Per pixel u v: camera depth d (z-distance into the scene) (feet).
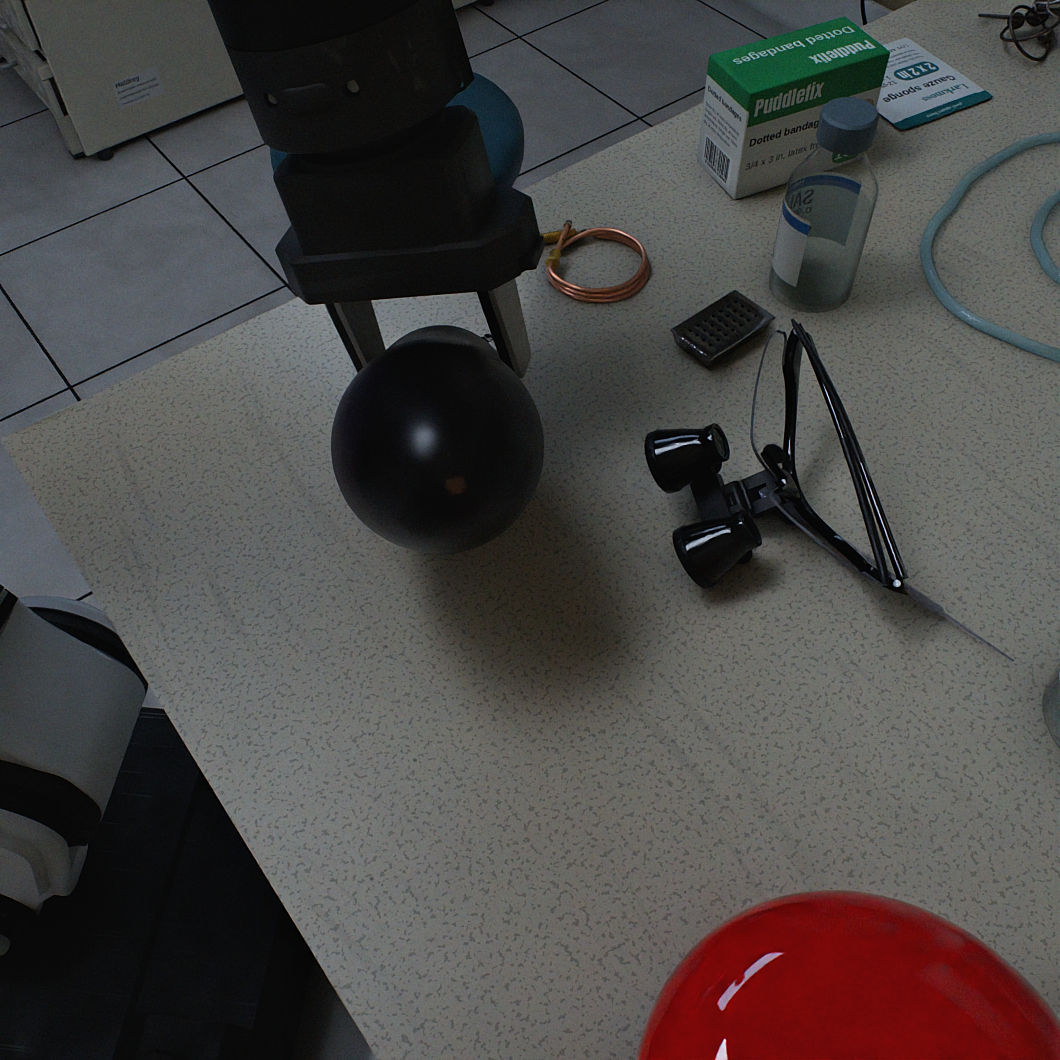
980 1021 1.121
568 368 1.991
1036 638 1.617
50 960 3.754
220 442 1.910
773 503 1.692
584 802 1.487
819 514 1.770
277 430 1.923
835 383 1.945
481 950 1.374
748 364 1.981
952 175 2.297
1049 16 2.664
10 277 6.828
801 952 1.173
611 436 1.887
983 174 2.295
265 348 2.050
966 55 2.572
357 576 1.727
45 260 6.918
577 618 1.666
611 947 1.371
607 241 2.205
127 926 3.815
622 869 1.430
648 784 1.500
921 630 1.632
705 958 1.205
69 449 1.912
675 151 2.382
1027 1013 1.140
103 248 6.970
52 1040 3.598
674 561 1.724
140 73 7.322
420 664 1.627
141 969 3.685
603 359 2.002
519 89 7.912
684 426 1.895
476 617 1.673
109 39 7.055
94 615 2.816
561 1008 1.329
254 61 1.358
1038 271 2.106
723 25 8.349
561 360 2.004
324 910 1.411
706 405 1.924
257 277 6.747
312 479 1.852
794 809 1.471
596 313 2.077
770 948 1.184
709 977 1.180
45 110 7.958
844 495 1.792
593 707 1.574
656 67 8.026
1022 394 1.914
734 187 2.249
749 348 2.006
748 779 1.499
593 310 2.082
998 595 1.665
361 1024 1.326
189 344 6.403
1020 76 2.511
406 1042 1.312
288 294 6.641
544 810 1.482
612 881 1.421
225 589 1.721
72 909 3.858
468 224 1.527
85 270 6.844
